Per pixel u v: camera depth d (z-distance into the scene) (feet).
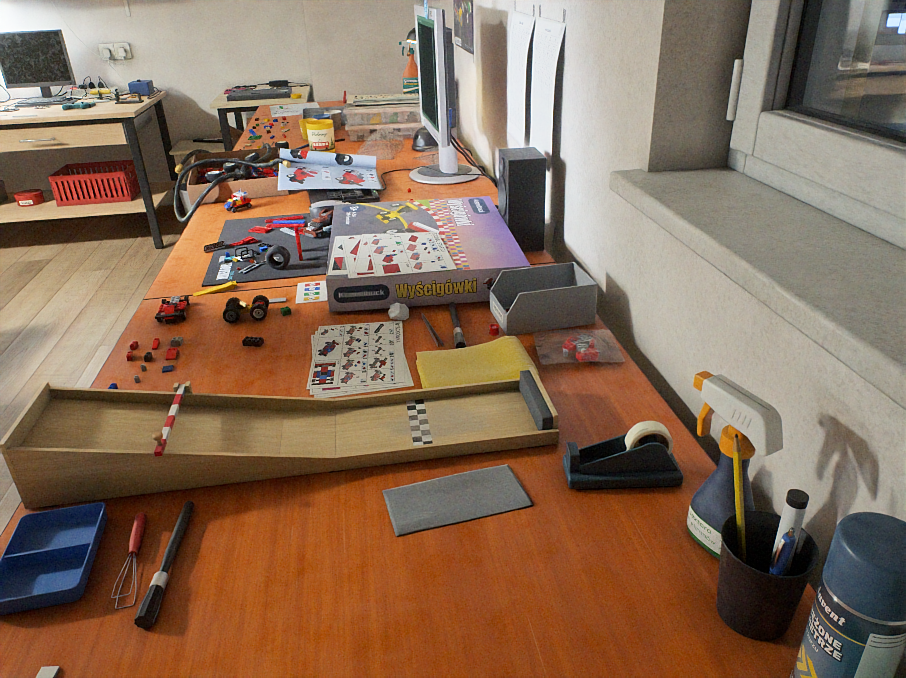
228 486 2.734
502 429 2.969
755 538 2.124
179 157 13.019
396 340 3.779
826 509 2.270
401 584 2.261
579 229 4.522
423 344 3.739
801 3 2.803
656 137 3.314
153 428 2.846
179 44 13.124
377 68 11.526
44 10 12.543
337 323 4.005
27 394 8.083
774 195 2.977
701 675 1.933
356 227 4.819
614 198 3.855
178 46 13.137
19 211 12.348
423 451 2.810
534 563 2.322
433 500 2.610
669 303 3.291
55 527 2.541
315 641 2.077
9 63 12.340
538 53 4.921
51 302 10.461
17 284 11.158
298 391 3.353
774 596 1.913
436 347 3.703
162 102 13.542
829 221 2.653
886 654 1.624
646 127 3.348
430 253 4.306
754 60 2.981
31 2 12.457
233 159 6.868
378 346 3.724
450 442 2.823
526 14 5.268
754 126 3.031
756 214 2.758
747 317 2.627
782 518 1.954
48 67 12.461
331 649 2.050
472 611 2.155
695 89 3.235
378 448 2.879
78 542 2.467
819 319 1.960
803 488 2.384
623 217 3.752
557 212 4.979
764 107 2.982
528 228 4.824
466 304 4.176
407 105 8.373
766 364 2.532
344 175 6.591
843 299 2.035
